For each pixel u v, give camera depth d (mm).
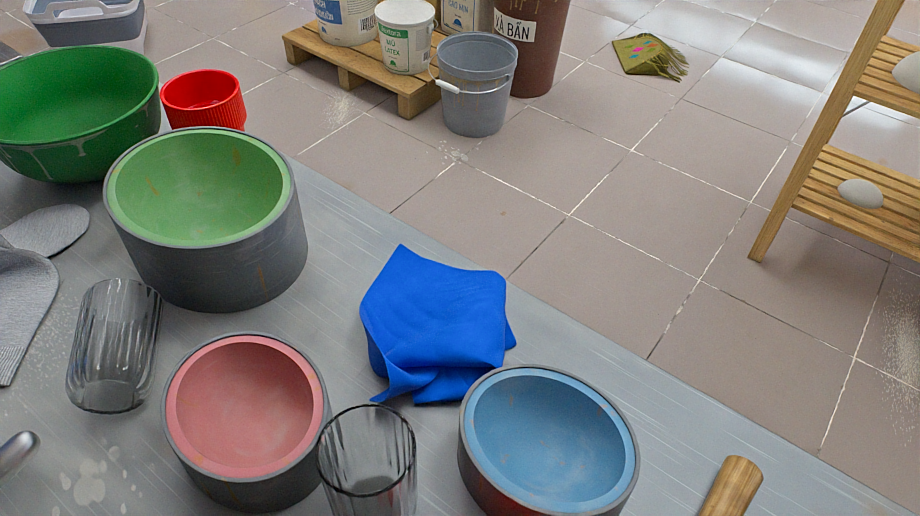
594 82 2460
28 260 614
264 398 528
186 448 453
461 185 1994
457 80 2003
